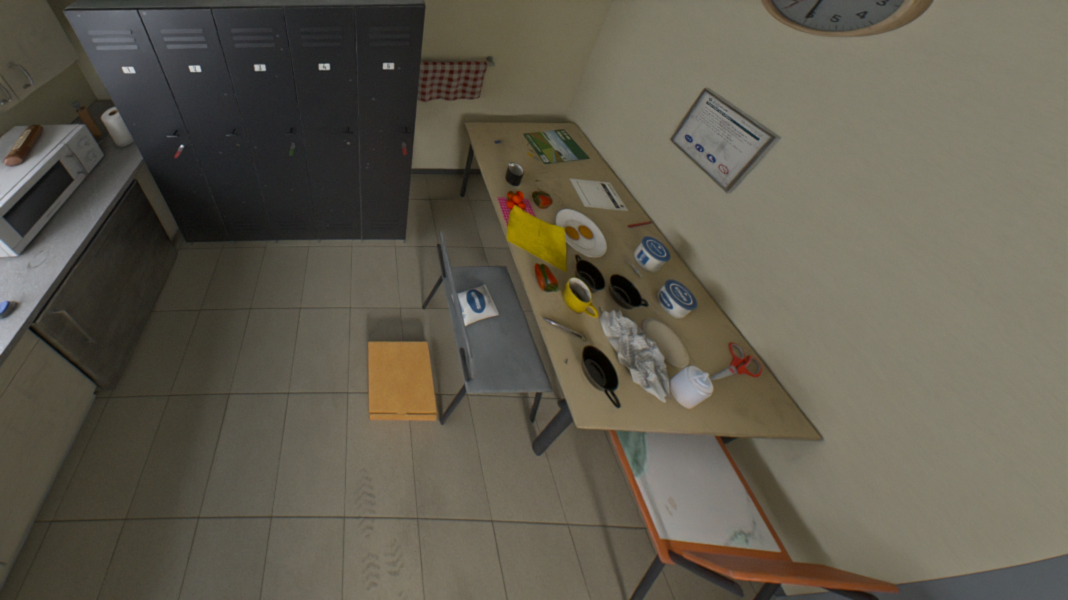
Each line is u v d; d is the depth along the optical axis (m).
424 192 2.429
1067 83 0.688
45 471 1.323
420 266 2.022
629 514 1.330
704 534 1.063
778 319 1.147
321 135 1.613
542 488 1.376
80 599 1.214
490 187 1.730
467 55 1.983
